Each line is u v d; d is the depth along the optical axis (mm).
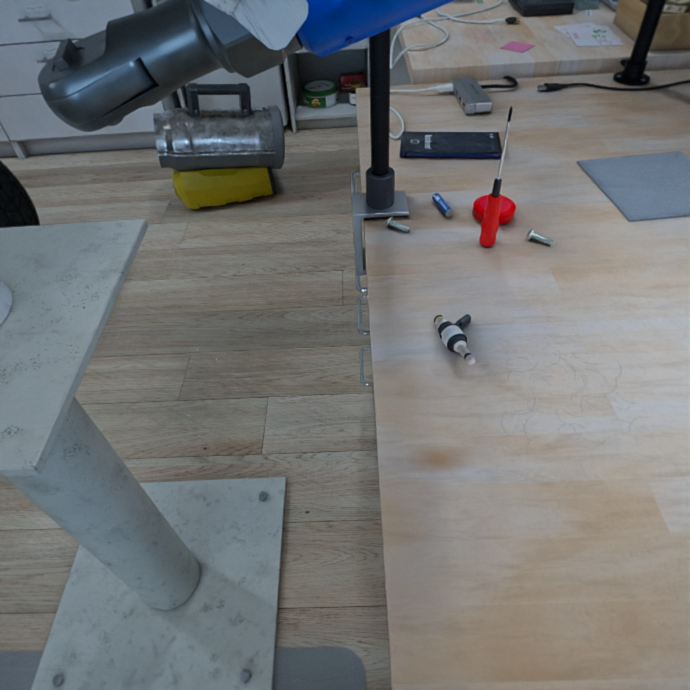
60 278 536
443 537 352
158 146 1848
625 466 381
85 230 598
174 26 171
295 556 1088
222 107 2426
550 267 545
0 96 2279
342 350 1494
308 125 2539
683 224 585
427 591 328
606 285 520
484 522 358
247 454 1271
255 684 918
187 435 1320
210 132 1866
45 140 2481
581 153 712
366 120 827
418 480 383
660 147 712
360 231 641
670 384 430
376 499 1167
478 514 362
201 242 1919
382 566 1063
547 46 994
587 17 1110
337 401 1367
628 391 428
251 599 1019
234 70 182
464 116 817
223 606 1013
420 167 710
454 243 584
